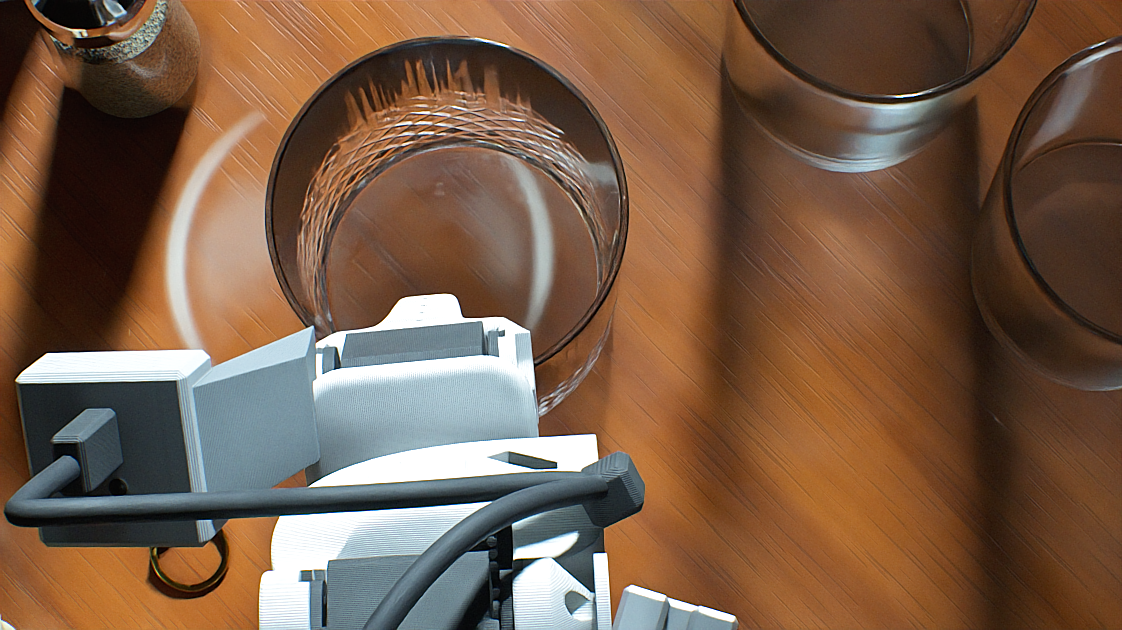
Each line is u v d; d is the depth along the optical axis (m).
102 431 0.511
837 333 0.721
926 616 0.706
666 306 0.723
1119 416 0.715
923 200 0.727
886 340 0.720
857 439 0.715
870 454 0.715
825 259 0.724
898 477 0.713
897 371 0.718
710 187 0.728
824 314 0.722
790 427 0.716
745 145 0.730
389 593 0.458
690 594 0.709
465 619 0.478
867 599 0.708
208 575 0.712
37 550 0.714
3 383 0.722
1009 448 0.714
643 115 0.732
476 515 0.472
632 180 0.729
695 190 0.728
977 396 0.717
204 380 0.522
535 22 0.738
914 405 0.717
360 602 0.481
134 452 0.520
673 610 0.683
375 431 0.551
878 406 0.717
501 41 0.737
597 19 0.737
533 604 0.480
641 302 0.723
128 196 0.731
